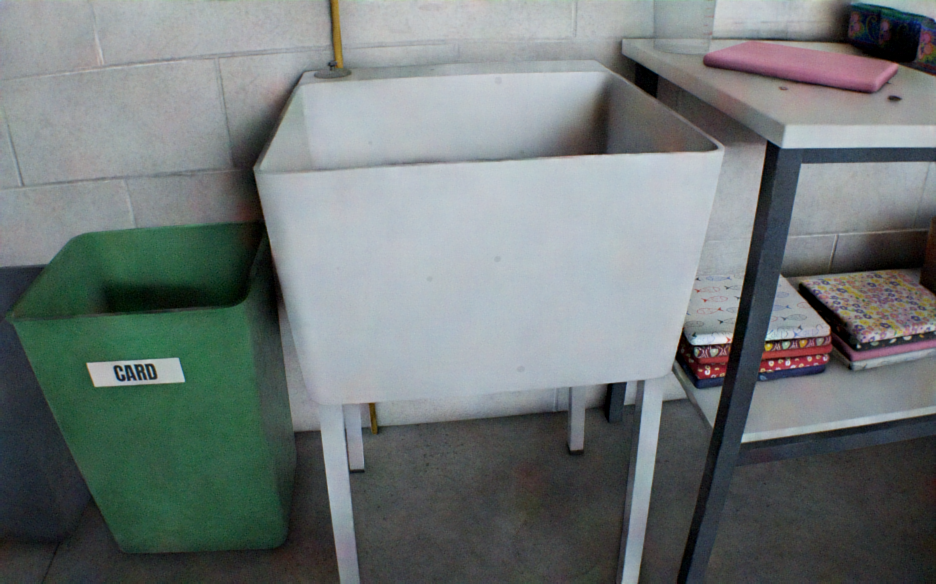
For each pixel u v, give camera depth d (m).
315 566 1.319
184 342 1.092
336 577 1.296
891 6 1.339
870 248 1.620
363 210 0.796
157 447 1.194
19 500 1.274
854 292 1.338
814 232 1.580
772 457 1.116
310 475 1.548
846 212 1.564
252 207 1.404
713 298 1.284
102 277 1.374
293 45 1.264
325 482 1.529
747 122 0.867
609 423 1.694
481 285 0.866
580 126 1.268
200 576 1.288
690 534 1.193
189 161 1.343
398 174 0.778
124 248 1.353
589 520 1.418
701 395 1.206
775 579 1.254
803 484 1.476
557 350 0.932
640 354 0.953
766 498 1.446
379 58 1.294
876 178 1.530
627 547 1.170
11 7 1.157
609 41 1.325
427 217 0.809
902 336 1.233
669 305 0.914
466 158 1.270
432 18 1.270
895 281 1.376
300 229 0.799
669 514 1.422
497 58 1.319
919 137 0.802
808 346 1.204
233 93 1.292
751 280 0.935
